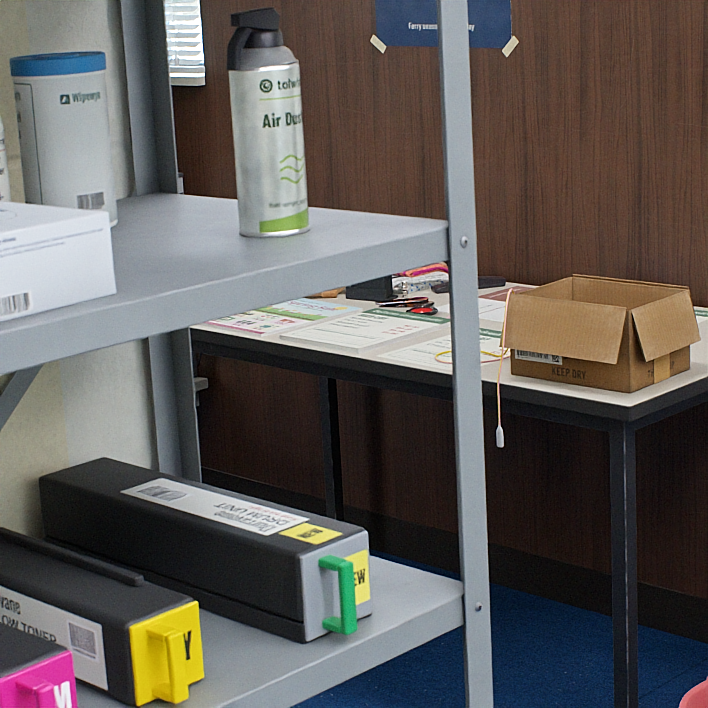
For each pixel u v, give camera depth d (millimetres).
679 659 3597
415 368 3115
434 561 4197
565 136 3657
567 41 3601
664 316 2894
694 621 3678
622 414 2806
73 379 1880
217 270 1432
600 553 3831
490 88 3773
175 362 1956
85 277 1333
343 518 4287
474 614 1676
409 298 3643
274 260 1463
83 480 1797
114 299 1338
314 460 4437
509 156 3776
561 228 3717
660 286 3001
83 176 1642
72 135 1630
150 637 1451
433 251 1573
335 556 1566
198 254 1511
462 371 1615
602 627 3784
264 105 1547
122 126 1883
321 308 3621
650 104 3490
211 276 1408
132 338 1335
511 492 3980
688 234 3491
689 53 3400
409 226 1594
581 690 3478
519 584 4015
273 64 1541
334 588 1583
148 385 1957
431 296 3709
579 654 3651
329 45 4089
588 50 3569
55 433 1872
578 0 3560
